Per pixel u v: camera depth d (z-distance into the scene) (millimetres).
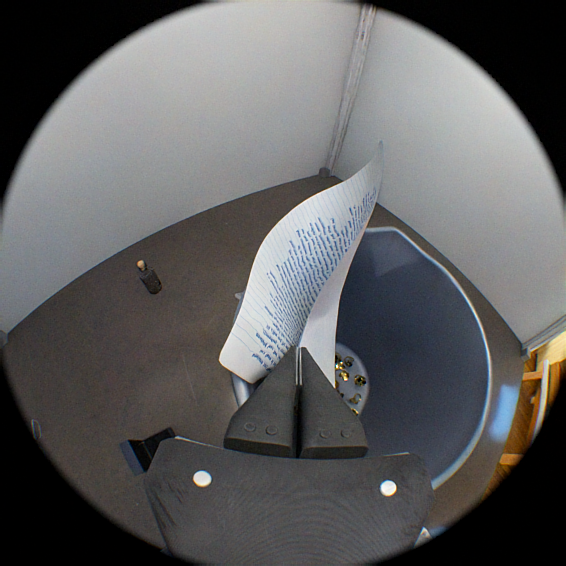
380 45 393
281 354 181
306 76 490
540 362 1138
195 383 374
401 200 756
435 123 471
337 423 73
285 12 258
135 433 288
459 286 230
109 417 291
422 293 281
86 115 226
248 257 577
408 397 282
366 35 377
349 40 411
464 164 475
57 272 396
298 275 251
